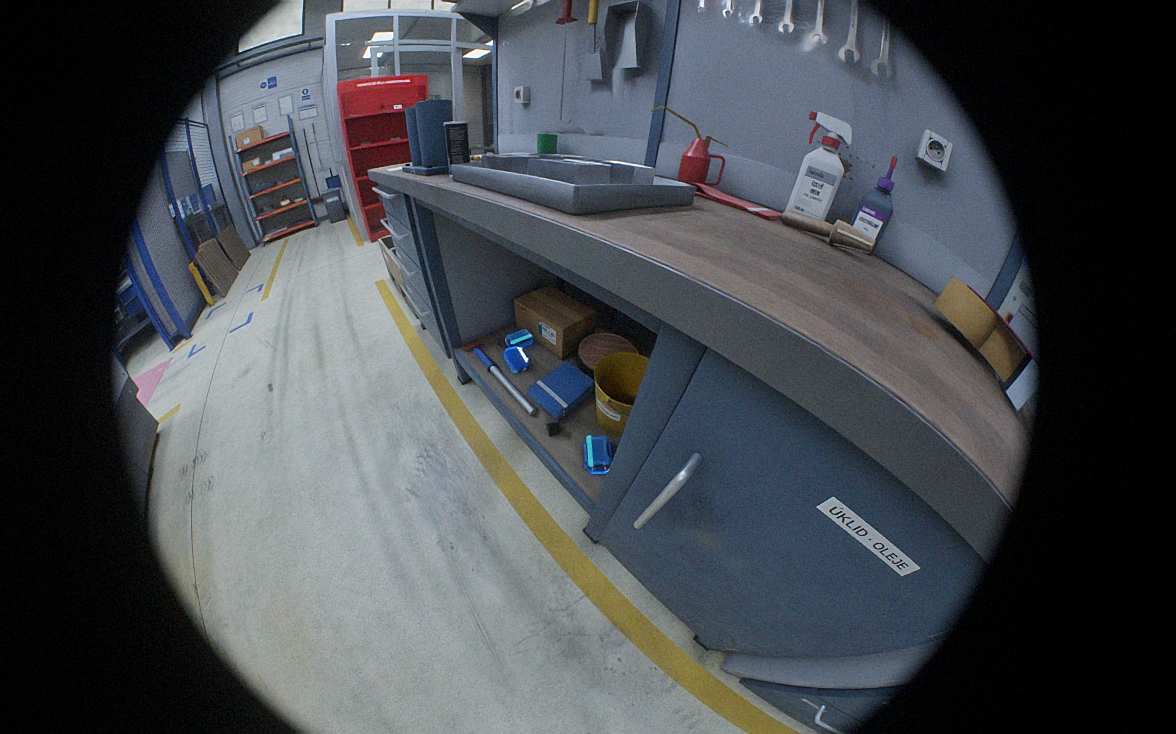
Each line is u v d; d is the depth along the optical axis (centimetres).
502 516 81.9
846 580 16.6
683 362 25.4
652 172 36.3
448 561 69.6
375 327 149.6
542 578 69.3
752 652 37.6
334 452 89.5
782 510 20.7
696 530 32.3
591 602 65.1
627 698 45.5
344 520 72.1
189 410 83.3
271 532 61.1
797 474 18.5
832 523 16.9
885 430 10.6
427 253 79.8
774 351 14.5
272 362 120.1
